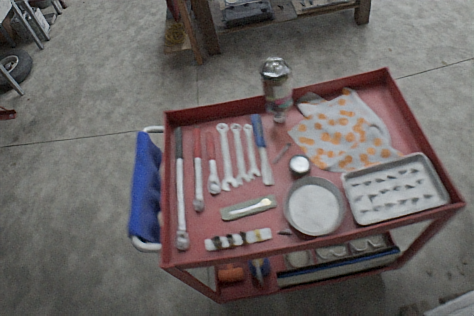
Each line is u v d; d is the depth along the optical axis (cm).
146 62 243.7
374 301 114.0
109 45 265.2
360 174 82.1
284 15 230.8
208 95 211.7
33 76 248.8
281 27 250.7
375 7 250.5
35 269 139.4
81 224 154.3
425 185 76.5
